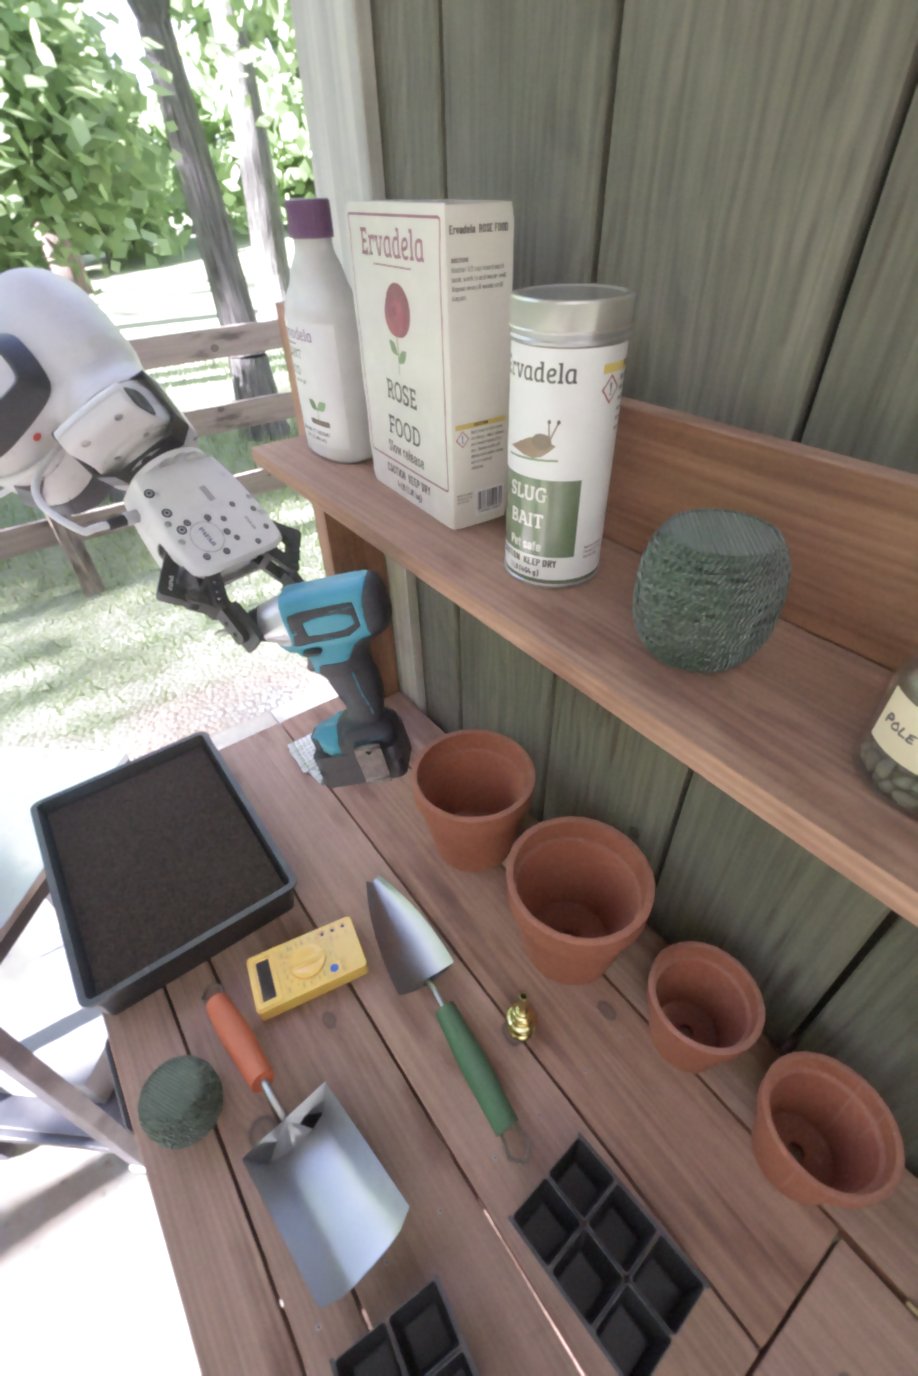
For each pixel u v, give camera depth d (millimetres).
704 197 404
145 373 507
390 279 491
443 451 518
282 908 774
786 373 406
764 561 340
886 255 341
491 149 524
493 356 483
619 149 436
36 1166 1305
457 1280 522
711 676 387
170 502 511
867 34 312
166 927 730
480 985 722
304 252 588
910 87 315
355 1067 649
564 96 453
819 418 401
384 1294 516
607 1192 565
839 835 292
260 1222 554
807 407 415
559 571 464
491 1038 668
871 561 369
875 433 379
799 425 420
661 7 380
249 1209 561
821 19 324
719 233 405
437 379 486
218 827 845
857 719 354
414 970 724
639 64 403
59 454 545
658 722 358
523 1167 580
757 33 348
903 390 359
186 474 526
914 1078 556
